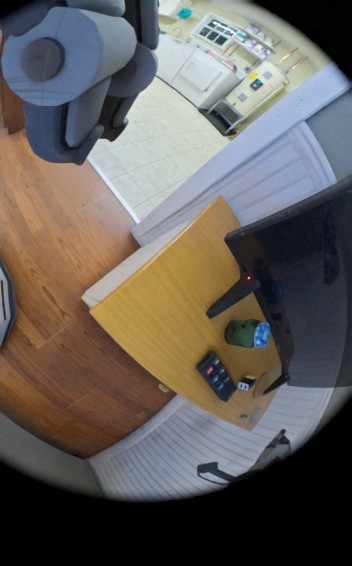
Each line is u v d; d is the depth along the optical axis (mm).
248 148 292
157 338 228
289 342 231
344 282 104
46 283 668
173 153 1295
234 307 312
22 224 686
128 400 618
